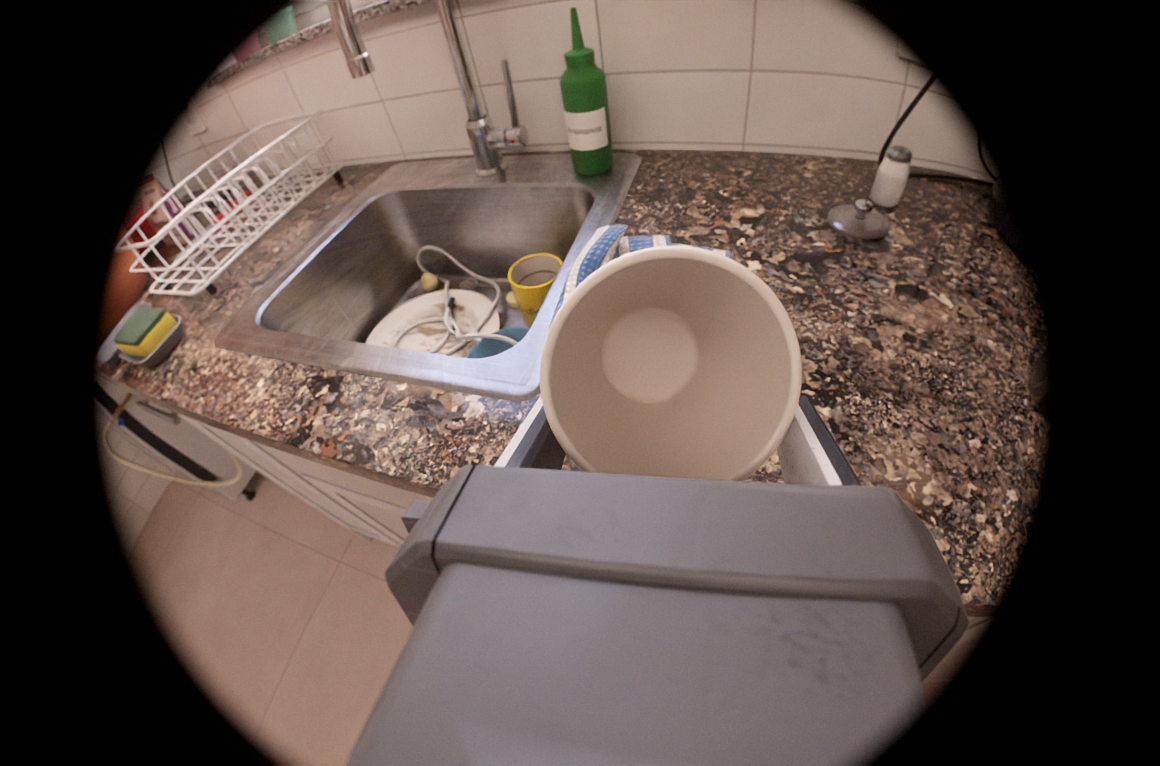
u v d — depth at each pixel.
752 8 0.431
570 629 0.063
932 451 0.272
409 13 0.538
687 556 0.069
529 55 0.553
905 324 0.343
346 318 0.650
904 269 0.385
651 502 0.080
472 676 0.058
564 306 0.125
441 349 0.654
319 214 0.669
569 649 0.060
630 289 0.155
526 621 0.065
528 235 0.663
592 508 0.081
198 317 0.540
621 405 0.199
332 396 0.395
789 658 0.055
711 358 0.188
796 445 0.121
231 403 0.414
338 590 1.162
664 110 0.565
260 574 1.221
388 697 0.056
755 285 0.117
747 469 0.127
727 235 0.455
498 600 0.068
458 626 0.065
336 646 1.063
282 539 1.289
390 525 0.814
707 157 0.576
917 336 0.334
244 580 1.214
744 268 0.117
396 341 0.675
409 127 0.697
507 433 0.338
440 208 0.674
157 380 0.468
